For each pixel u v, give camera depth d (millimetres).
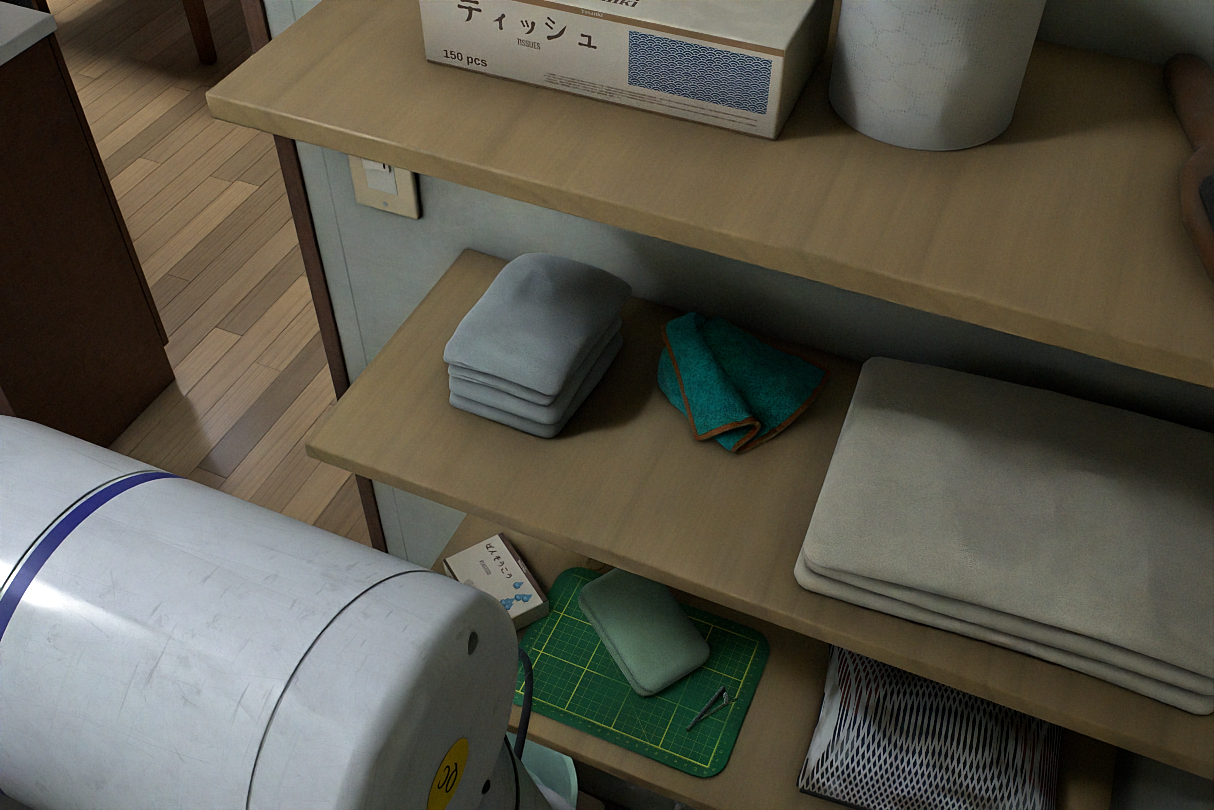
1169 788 963
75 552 410
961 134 668
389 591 407
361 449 940
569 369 908
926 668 810
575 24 678
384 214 1137
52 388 2231
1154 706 785
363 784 364
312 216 1182
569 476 921
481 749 452
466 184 676
